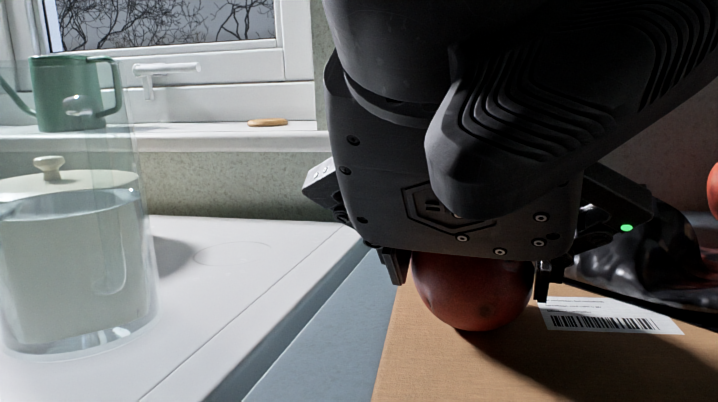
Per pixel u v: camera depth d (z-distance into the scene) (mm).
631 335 306
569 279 387
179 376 326
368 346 313
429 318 337
